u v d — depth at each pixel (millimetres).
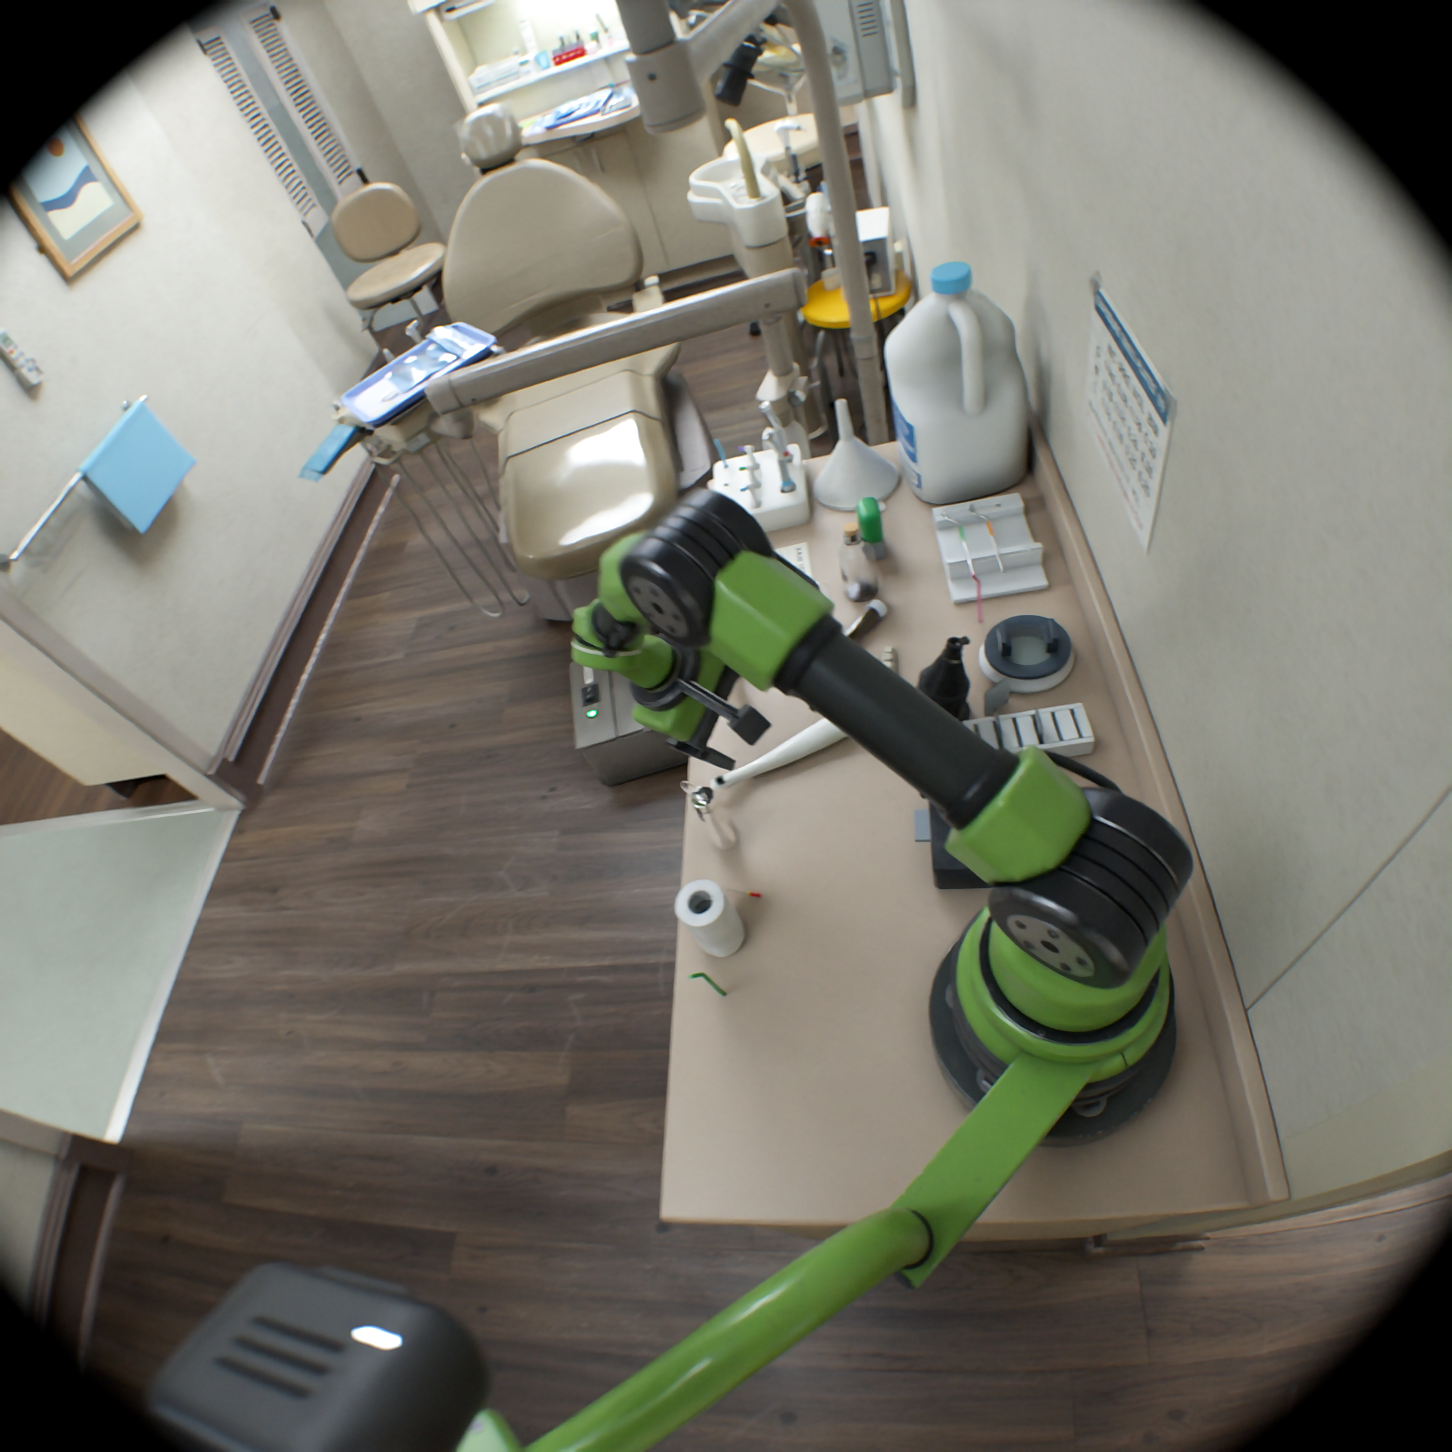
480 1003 1711
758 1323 274
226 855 2219
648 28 572
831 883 717
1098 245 593
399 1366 187
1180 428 507
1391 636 306
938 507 938
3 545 1637
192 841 2298
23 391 1690
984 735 734
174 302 2177
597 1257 1344
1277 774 438
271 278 3048
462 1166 1507
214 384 2330
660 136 2982
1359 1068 361
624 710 1856
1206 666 531
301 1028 1800
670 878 1760
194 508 2225
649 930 1700
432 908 1898
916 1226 337
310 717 2475
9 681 1987
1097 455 717
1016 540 888
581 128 2785
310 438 2768
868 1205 558
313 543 2737
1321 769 384
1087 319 666
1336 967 384
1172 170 424
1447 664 269
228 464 2371
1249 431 408
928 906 679
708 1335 275
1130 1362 1036
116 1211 1634
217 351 2347
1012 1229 747
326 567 2765
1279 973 458
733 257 3438
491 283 2277
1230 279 390
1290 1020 445
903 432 931
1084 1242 1150
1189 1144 518
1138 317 542
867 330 1411
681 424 2237
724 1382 265
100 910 2246
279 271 3098
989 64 787
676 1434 1145
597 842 1874
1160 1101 540
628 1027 1585
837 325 2145
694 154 3037
